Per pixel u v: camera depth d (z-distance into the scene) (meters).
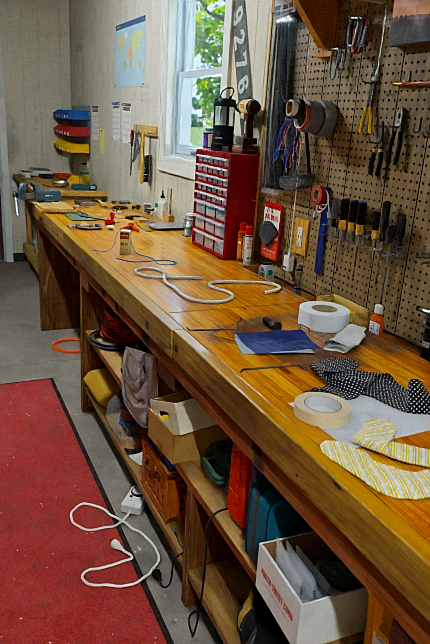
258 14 2.554
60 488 2.499
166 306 1.953
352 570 1.044
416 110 1.741
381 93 1.867
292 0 1.993
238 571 1.896
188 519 1.841
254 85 2.631
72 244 2.929
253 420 1.316
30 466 2.640
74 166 6.086
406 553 0.895
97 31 4.881
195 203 2.923
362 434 1.181
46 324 4.291
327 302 1.920
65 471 2.619
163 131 3.672
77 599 1.937
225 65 2.841
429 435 1.219
